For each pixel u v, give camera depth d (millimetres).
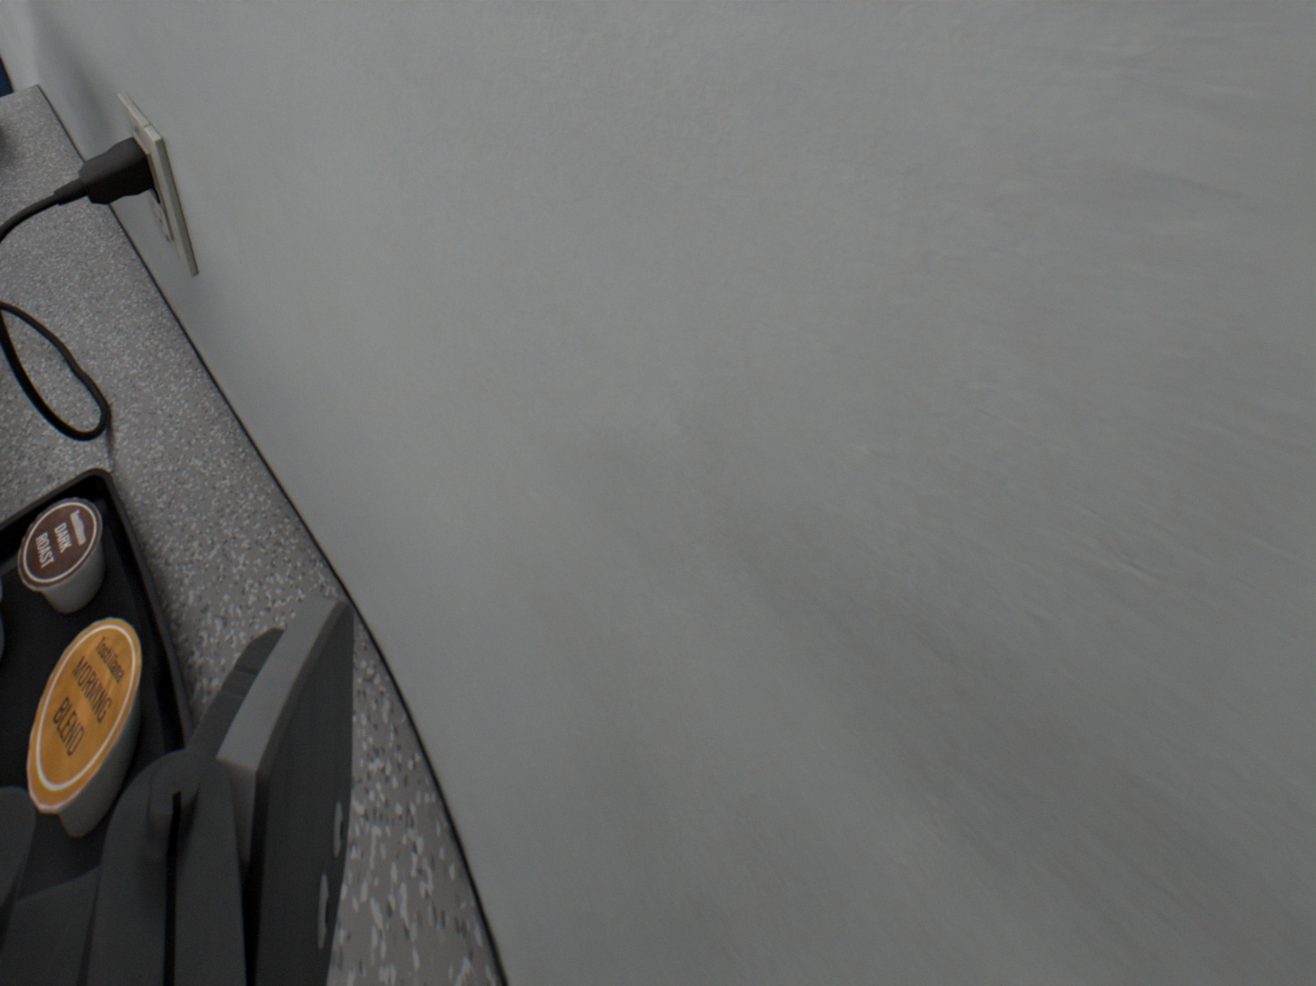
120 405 599
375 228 230
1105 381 84
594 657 203
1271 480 81
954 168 84
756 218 110
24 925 84
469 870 387
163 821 79
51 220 814
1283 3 66
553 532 198
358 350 283
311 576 469
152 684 433
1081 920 118
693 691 168
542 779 266
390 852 385
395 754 402
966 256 87
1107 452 87
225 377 569
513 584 234
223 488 528
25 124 994
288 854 91
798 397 114
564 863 271
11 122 1003
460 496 246
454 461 240
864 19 87
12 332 679
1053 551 96
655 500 154
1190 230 74
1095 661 99
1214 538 85
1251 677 90
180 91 385
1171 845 105
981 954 134
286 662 101
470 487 236
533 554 214
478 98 160
